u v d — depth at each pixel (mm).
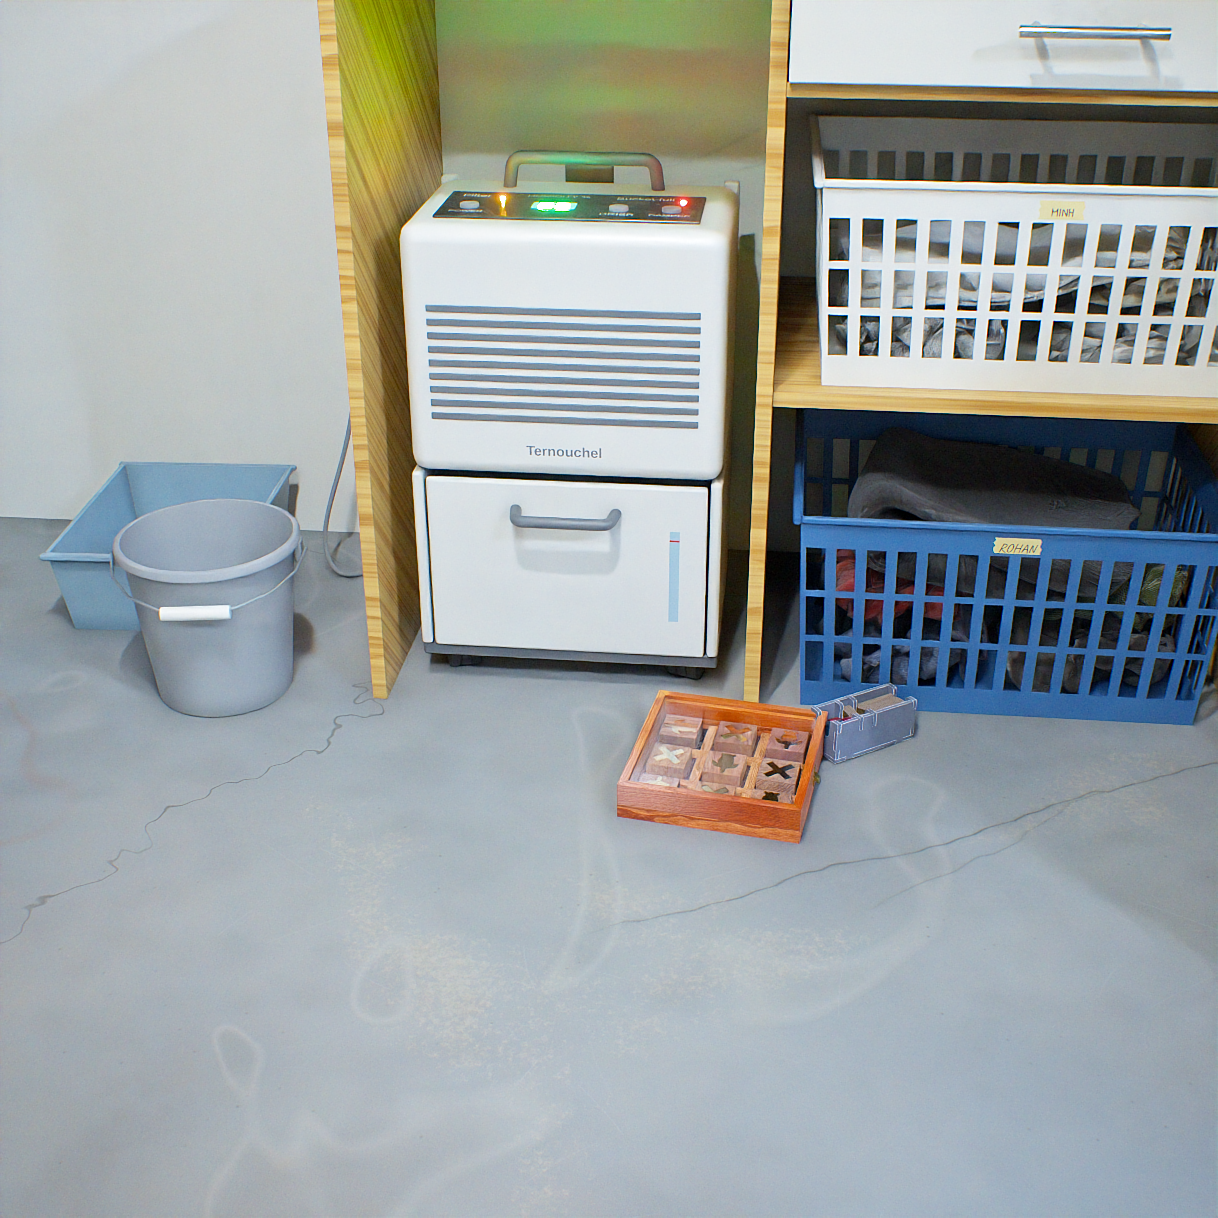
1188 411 1727
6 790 1818
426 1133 1356
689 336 1780
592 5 2051
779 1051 1444
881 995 1510
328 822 1762
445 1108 1382
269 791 1816
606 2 2048
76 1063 1430
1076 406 1738
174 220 2244
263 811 1781
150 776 1843
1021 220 1674
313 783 1830
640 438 1842
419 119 2013
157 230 2253
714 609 1938
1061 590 1885
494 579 1950
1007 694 1946
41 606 2223
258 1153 1336
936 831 1745
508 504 1901
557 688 2021
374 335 1847
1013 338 1740
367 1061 1433
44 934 1590
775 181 1653
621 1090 1401
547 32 2073
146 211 2242
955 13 1542
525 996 1510
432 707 1980
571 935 1589
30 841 1730
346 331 1780
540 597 1954
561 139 2134
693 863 1695
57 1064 1429
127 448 2417
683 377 1803
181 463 2369
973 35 1550
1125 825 1754
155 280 2288
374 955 1562
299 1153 1336
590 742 1908
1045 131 1970
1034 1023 1475
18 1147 1341
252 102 2156
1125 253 1682
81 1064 1429
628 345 1791
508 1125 1364
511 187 1918
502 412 1846
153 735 1922
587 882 1666
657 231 1741
